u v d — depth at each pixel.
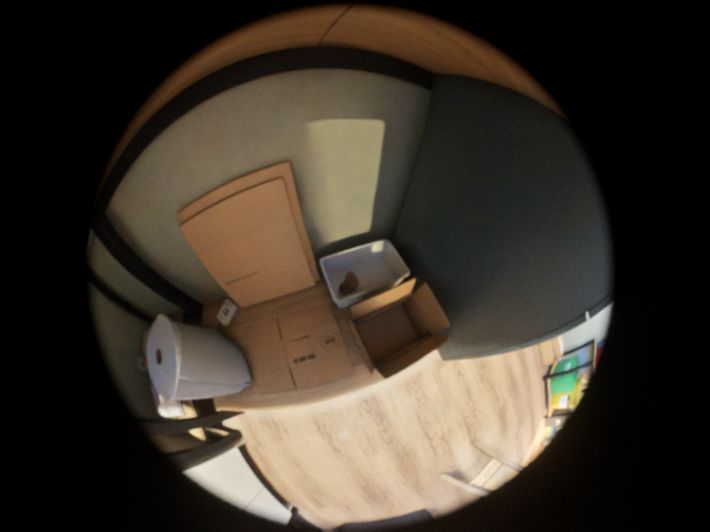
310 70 0.111
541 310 0.110
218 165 0.205
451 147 0.205
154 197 0.126
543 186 0.069
